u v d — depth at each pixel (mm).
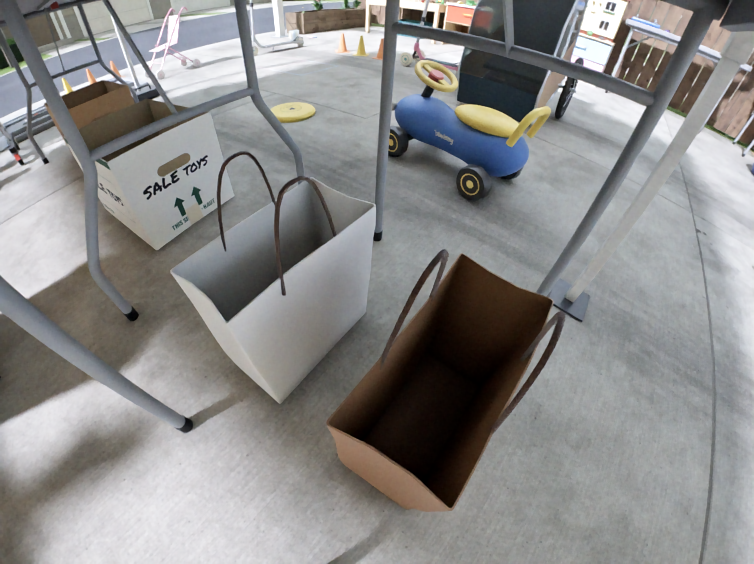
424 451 522
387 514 455
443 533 436
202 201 890
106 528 387
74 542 361
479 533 435
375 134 1339
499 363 524
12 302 202
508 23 333
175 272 391
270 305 394
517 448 528
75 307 674
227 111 1531
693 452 498
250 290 543
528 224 967
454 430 531
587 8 2318
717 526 396
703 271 890
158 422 522
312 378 609
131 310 648
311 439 531
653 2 2151
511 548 417
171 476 462
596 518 437
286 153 1196
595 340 688
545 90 1403
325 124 1399
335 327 609
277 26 3271
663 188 1276
